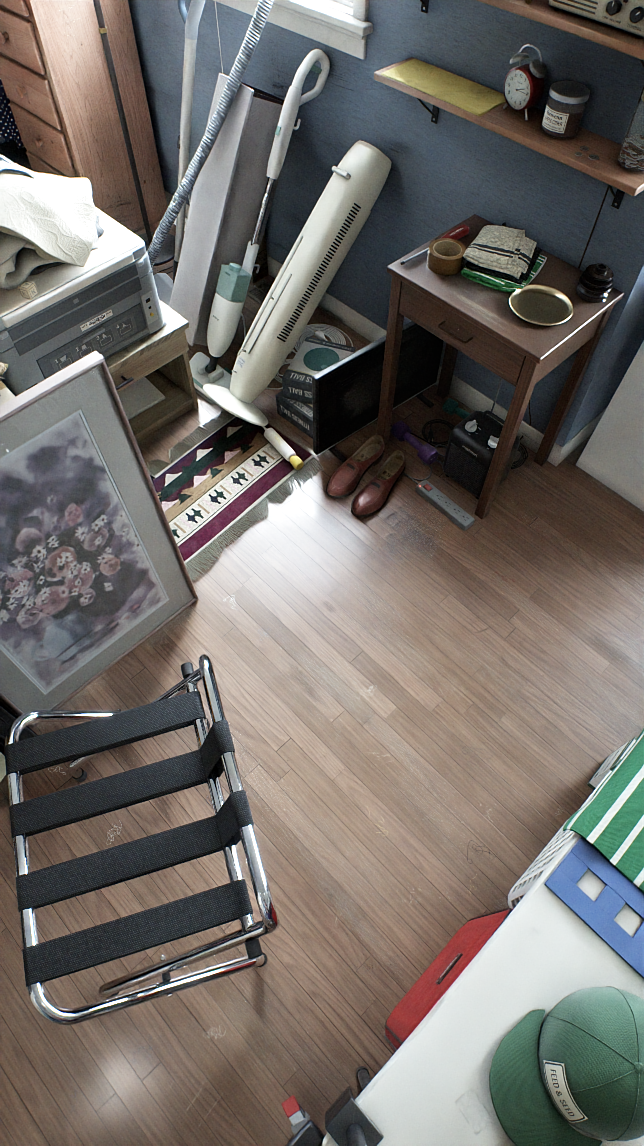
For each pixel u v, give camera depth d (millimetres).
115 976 1552
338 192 2046
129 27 2512
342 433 2359
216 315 2390
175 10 2360
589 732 1866
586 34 1286
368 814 1752
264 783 1795
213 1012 1514
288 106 2012
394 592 2105
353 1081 1443
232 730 1872
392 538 2212
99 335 1978
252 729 1873
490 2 1381
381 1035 1490
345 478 2290
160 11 2420
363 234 2390
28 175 1700
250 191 2225
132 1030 1494
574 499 2298
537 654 1992
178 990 1336
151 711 1447
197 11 2078
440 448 2419
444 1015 903
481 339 1751
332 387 2128
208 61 2407
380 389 2321
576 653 1993
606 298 1749
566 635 2025
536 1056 858
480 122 1602
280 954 1579
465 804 1764
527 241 1816
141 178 2979
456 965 1179
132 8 2523
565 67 1528
